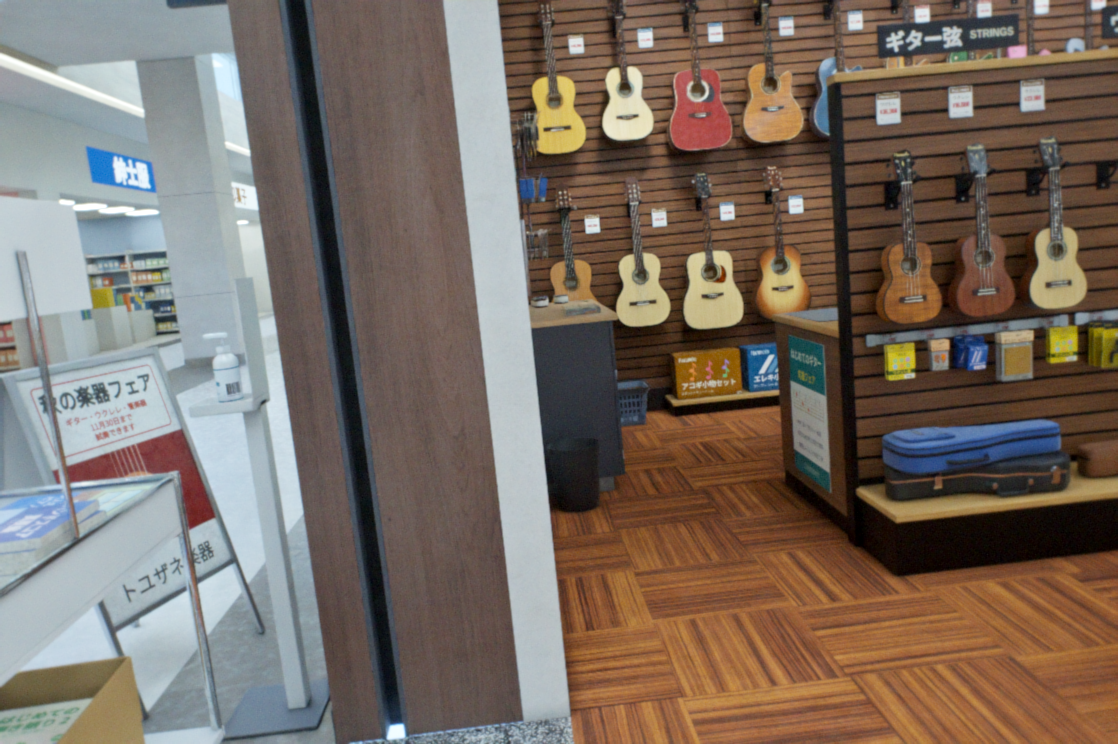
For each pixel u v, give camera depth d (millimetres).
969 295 2885
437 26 1928
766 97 5509
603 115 5664
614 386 4075
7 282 1380
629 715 2174
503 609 2141
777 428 5086
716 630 2590
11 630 1282
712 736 2049
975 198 2856
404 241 1993
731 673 2331
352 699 2150
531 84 5593
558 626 2157
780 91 5511
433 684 2158
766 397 5708
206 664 1984
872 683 2213
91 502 1611
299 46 1973
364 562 2118
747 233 5830
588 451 3811
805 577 2914
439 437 2066
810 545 3197
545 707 2187
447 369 2043
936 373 3061
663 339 5900
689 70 5461
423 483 2080
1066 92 2943
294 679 2331
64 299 1550
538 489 2101
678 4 5580
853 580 2852
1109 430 3149
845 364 3048
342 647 2128
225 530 2865
